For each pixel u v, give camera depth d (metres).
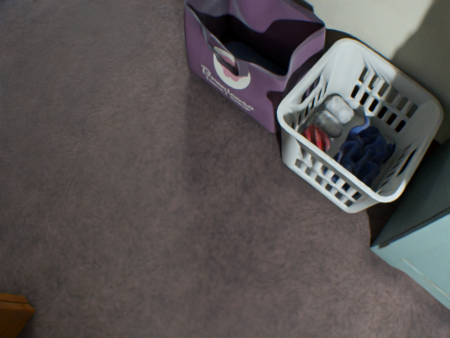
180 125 1.202
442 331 0.912
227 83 1.110
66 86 1.288
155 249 1.064
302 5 1.050
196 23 1.011
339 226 1.058
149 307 1.004
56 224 1.104
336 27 1.021
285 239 1.055
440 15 0.712
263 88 1.001
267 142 1.165
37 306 1.011
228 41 1.315
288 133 0.914
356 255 1.024
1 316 0.826
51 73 1.316
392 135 1.121
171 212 1.102
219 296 1.007
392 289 0.978
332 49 0.960
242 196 1.108
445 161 0.830
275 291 1.003
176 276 1.033
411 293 0.967
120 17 1.394
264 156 1.149
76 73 1.306
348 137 1.110
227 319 0.983
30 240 1.088
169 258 1.053
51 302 1.016
